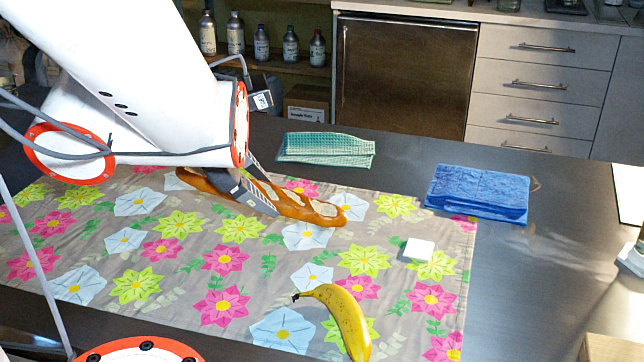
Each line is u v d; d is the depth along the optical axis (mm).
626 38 1961
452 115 2247
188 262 838
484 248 881
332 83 2373
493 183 1027
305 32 2889
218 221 934
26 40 3189
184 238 891
